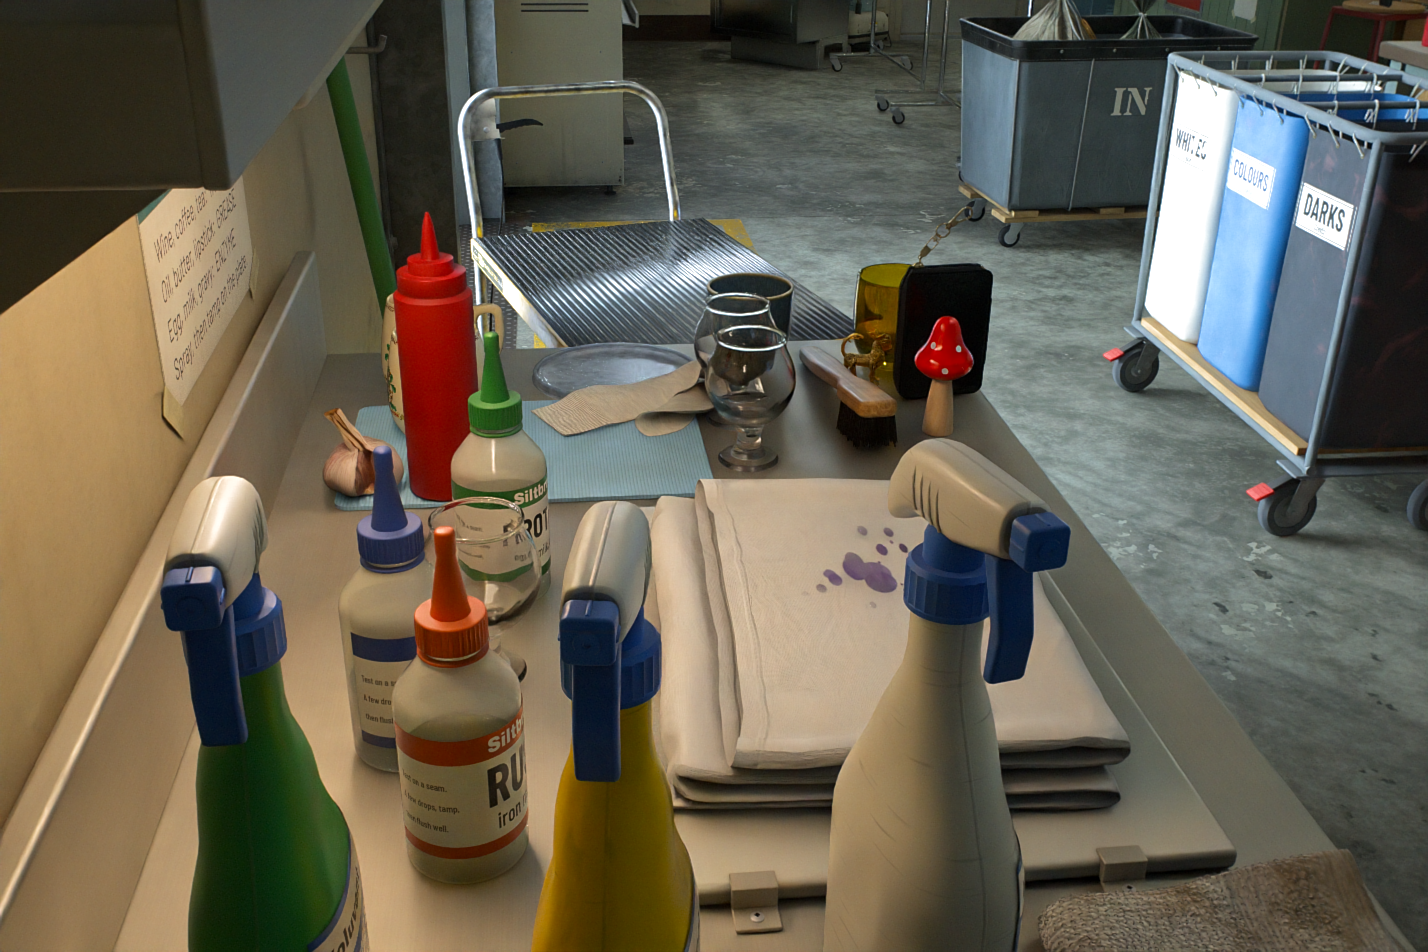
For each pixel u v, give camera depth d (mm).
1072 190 4674
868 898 542
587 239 2544
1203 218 3224
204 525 426
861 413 1104
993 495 454
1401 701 2366
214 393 983
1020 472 1098
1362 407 2755
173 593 397
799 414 1198
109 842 633
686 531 911
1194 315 3311
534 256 2443
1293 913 629
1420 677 2433
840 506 943
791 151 6098
